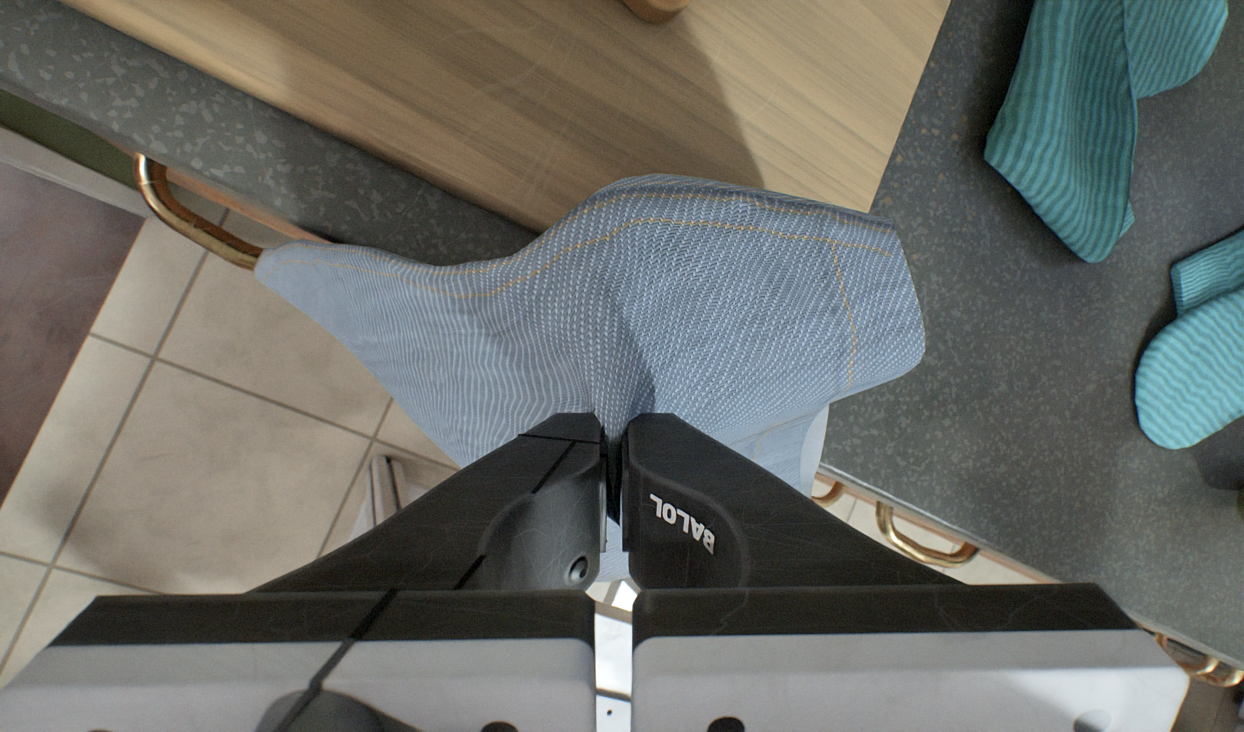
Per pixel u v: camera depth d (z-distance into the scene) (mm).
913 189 278
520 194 202
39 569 930
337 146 199
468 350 153
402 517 89
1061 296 315
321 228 200
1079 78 286
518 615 57
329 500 1058
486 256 218
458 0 191
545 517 99
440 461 1115
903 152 274
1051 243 310
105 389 938
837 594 60
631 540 111
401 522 88
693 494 97
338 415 1051
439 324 157
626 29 209
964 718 54
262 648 53
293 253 217
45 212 895
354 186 202
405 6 186
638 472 104
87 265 917
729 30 222
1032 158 278
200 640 54
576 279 126
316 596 59
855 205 247
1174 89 331
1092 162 294
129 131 180
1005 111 280
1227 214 355
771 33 227
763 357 141
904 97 250
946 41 277
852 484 291
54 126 610
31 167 590
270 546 1033
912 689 53
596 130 209
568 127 205
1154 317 341
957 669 53
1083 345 324
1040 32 277
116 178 786
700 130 221
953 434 299
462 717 52
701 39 218
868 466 283
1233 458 378
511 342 140
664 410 134
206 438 989
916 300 155
